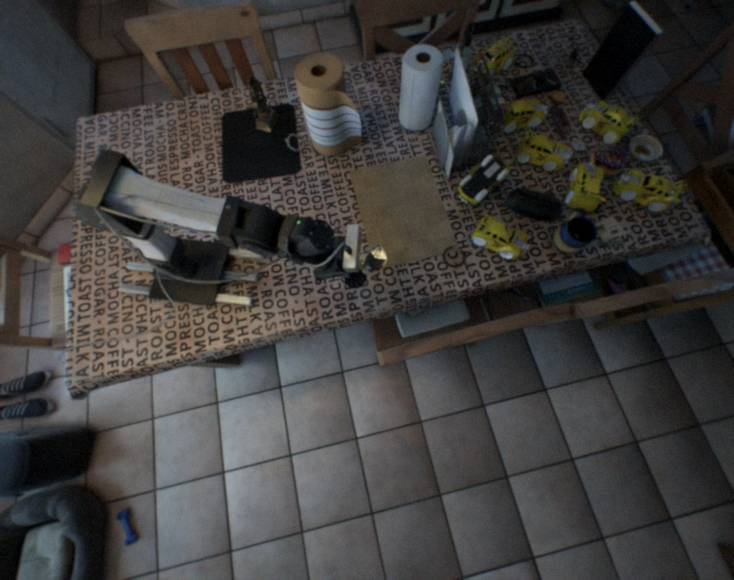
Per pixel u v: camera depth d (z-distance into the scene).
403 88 0.894
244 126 1.026
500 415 1.475
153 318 0.847
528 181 0.947
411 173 0.962
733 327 1.571
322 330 0.862
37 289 1.709
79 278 0.883
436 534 1.342
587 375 1.519
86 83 2.048
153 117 1.050
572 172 0.935
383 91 1.062
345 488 1.400
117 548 1.352
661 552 1.307
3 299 1.073
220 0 2.041
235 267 0.885
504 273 0.861
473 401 1.495
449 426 1.465
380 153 0.988
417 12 1.051
